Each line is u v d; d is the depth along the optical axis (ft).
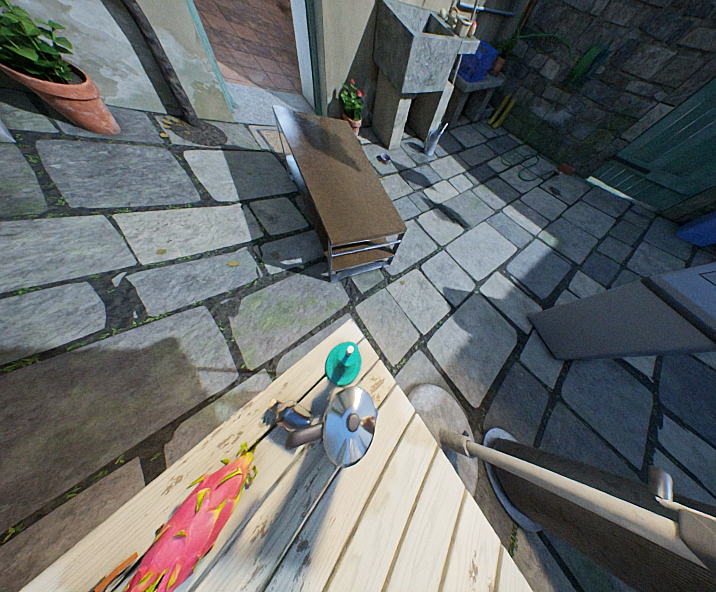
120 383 3.141
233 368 3.419
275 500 1.262
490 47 10.566
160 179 4.826
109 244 3.953
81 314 3.425
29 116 4.754
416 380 4.084
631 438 4.893
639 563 2.388
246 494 1.250
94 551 1.128
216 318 3.716
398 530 1.343
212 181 5.187
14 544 2.583
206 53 5.840
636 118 10.740
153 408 3.075
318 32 6.658
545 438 4.338
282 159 6.357
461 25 7.646
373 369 1.708
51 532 2.623
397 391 1.680
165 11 5.053
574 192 11.037
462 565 1.375
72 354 3.210
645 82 10.398
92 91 4.647
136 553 1.133
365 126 9.085
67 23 4.747
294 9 7.148
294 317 4.031
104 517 2.686
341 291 4.629
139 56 5.200
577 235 8.965
